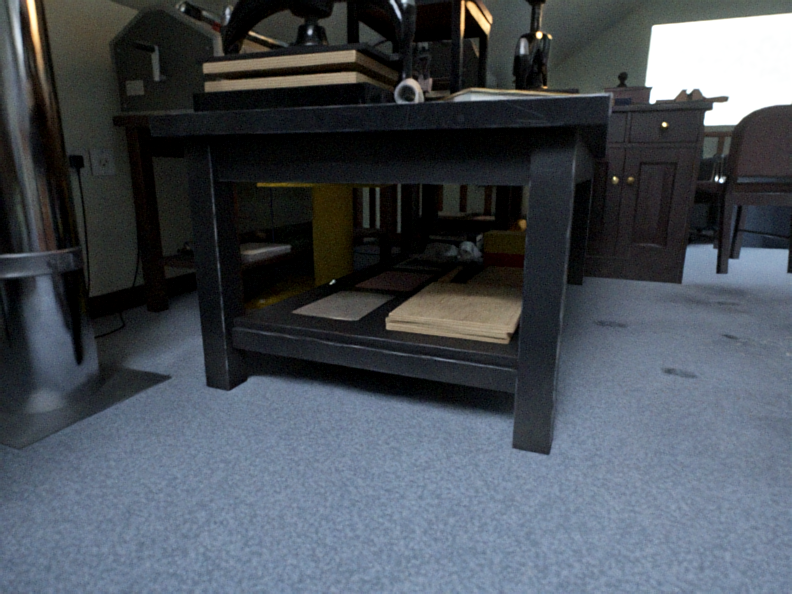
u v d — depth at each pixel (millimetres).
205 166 991
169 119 948
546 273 793
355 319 1089
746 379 1189
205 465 826
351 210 1912
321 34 997
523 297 815
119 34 1501
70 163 1505
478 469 820
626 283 2225
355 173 899
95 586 584
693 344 1432
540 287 801
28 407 987
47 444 886
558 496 753
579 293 2033
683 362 1294
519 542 659
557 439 915
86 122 1558
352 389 1119
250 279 2253
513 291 1208
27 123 900
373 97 873
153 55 1436
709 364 1282
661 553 641
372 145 875
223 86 960
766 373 1226
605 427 959
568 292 2049
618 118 2160
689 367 1261
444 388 1128
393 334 995
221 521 694
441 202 3034
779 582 597
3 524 685
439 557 632
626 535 673
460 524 692
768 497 754
